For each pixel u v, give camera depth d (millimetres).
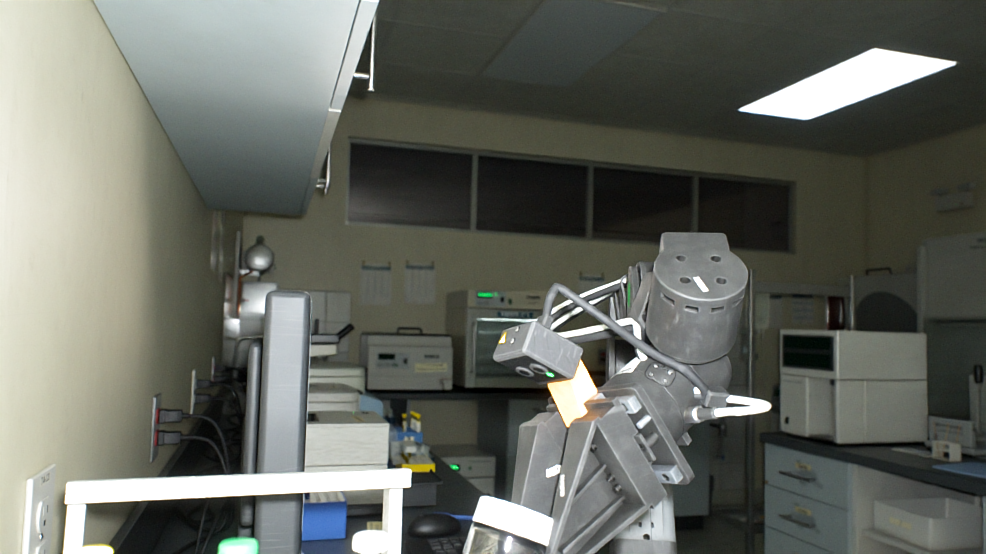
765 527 2938
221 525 1337
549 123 5318
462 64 4255
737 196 7694
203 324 2202
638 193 7442
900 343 2745
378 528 1412
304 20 782
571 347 473
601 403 461
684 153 5635
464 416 5016
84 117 746
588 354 5311
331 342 2955
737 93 4628
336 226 4832
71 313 732
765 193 7386
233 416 2993
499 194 7720
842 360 2663
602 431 443
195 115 1161
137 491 542
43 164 622
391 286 4915
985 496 2073
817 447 2650
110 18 792
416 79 4535
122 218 956
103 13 779
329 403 2126
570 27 3661
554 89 4654
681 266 480
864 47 3835
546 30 3706
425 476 1655
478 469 4348
